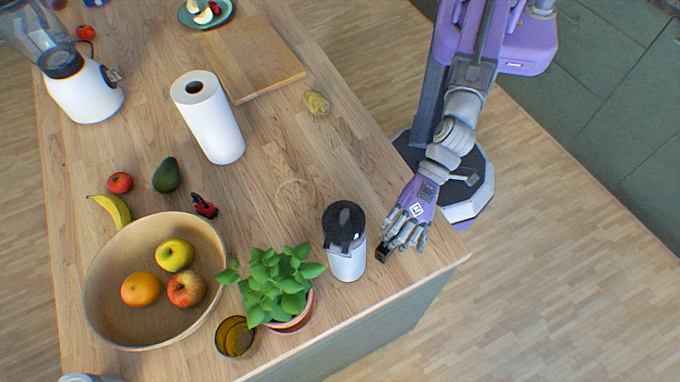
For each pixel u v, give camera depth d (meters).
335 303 0.808
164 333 0.774
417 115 1.659
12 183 2.113
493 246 1.821
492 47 0.799
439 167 0.729
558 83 1.870
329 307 0.805
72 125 1.101
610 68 1.600
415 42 2.615
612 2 1.483
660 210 1.662
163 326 0.785
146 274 0.784
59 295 0.839
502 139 2.154
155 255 0.869
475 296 1.701
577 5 1.616
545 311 1.657
